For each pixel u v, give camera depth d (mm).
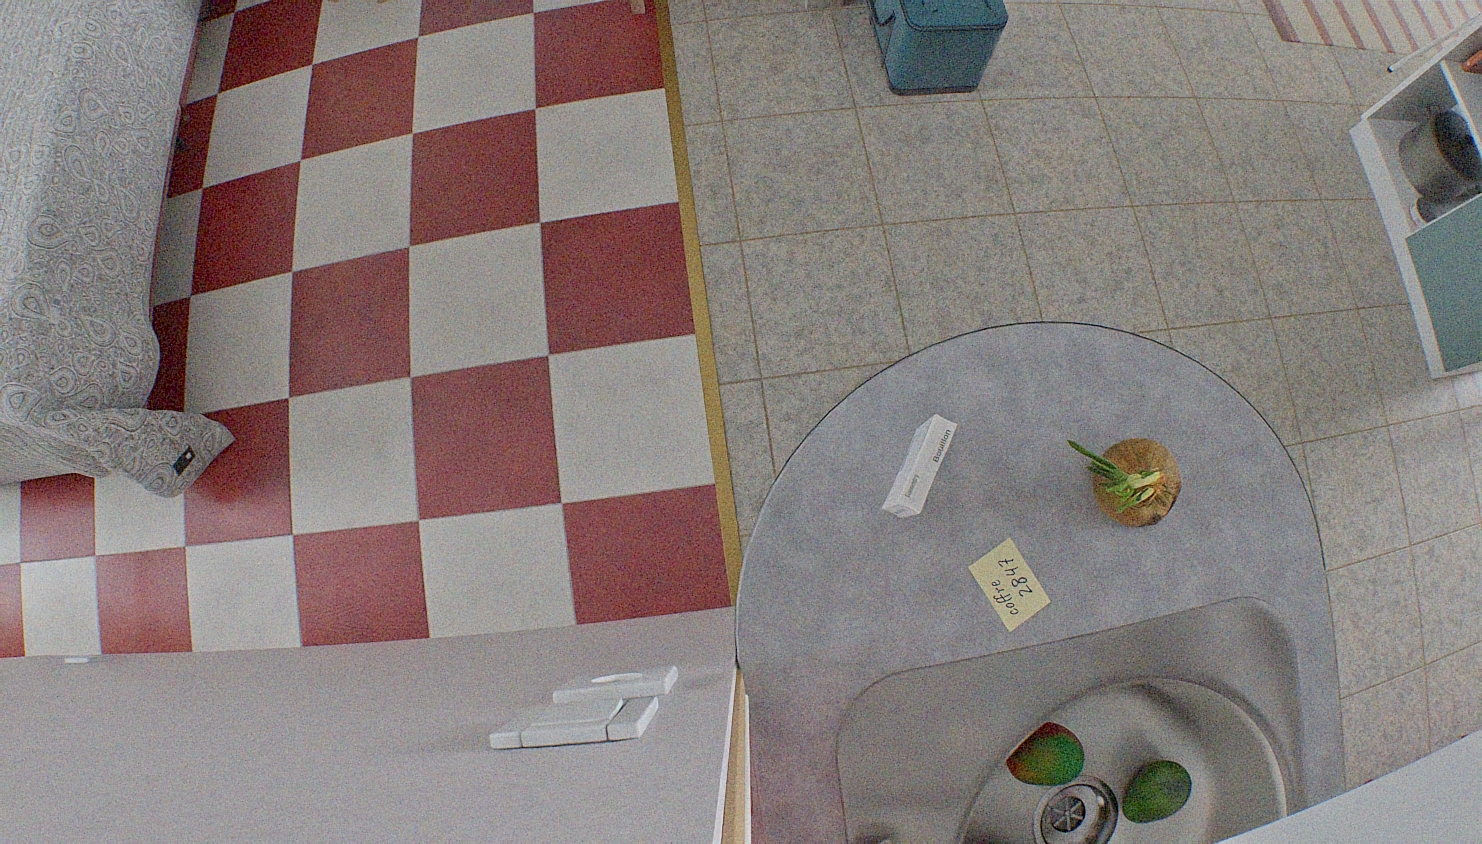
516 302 1681
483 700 554
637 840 216
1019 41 1813
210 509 1596
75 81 1217
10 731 404
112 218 1366
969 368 717
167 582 1562
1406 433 1606
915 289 1679
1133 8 1844
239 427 1633
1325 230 1714
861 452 703
